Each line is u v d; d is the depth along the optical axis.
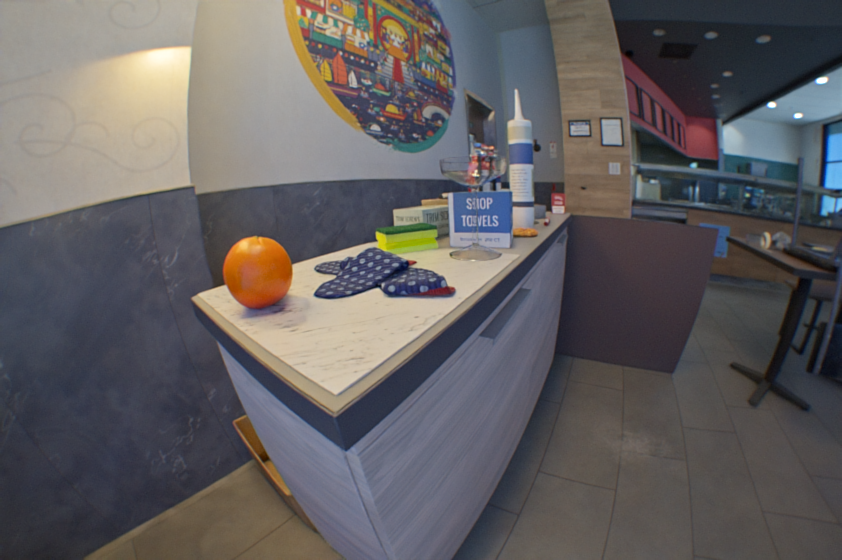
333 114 1.472
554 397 1.185
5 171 0.210
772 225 1.579
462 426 0.356
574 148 2.700
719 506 0.396
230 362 0.346
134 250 0.551
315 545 0.573
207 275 0.754
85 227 0.418
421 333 0.219
